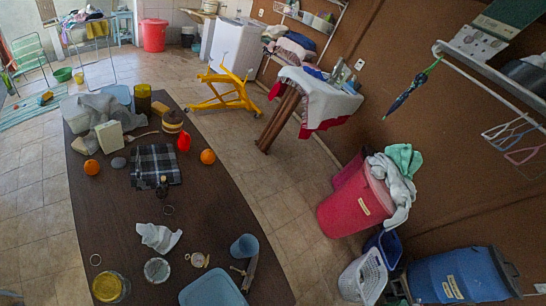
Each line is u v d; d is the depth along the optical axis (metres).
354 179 0.893
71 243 1.311
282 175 1.555
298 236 1.257
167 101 0.855
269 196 1.450
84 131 0.764
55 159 1.714
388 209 0.588
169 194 0.601
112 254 0.513
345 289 0.920
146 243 0.508
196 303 0.355
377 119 0.917
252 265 0.471
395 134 0.771
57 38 2.651
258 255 0.491
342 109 1.029
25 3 2.315
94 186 0.624
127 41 3.499
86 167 0.611
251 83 2.447
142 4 2.382
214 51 2.290
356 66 0.898
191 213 0.567
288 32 1.451
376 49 0.621
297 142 1.788
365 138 1.127
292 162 1.635
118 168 0.653
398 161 0.529
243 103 1.985
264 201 1.428
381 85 0.739
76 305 1.097
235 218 0.553
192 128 0.752
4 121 2.139
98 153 0.696
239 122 1.923
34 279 1.175
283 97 1.183
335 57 1.077
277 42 1.483
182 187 0.612
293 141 1.794
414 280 0.540
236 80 1.548
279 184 1.506
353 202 0.883
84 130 0.759
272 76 2.094
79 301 1.111
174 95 2.184
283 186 1.495
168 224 0.552
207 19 2.138
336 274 1.051
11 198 1.517
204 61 2.813
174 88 2.275
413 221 0.705
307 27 1.175
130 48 3.202
